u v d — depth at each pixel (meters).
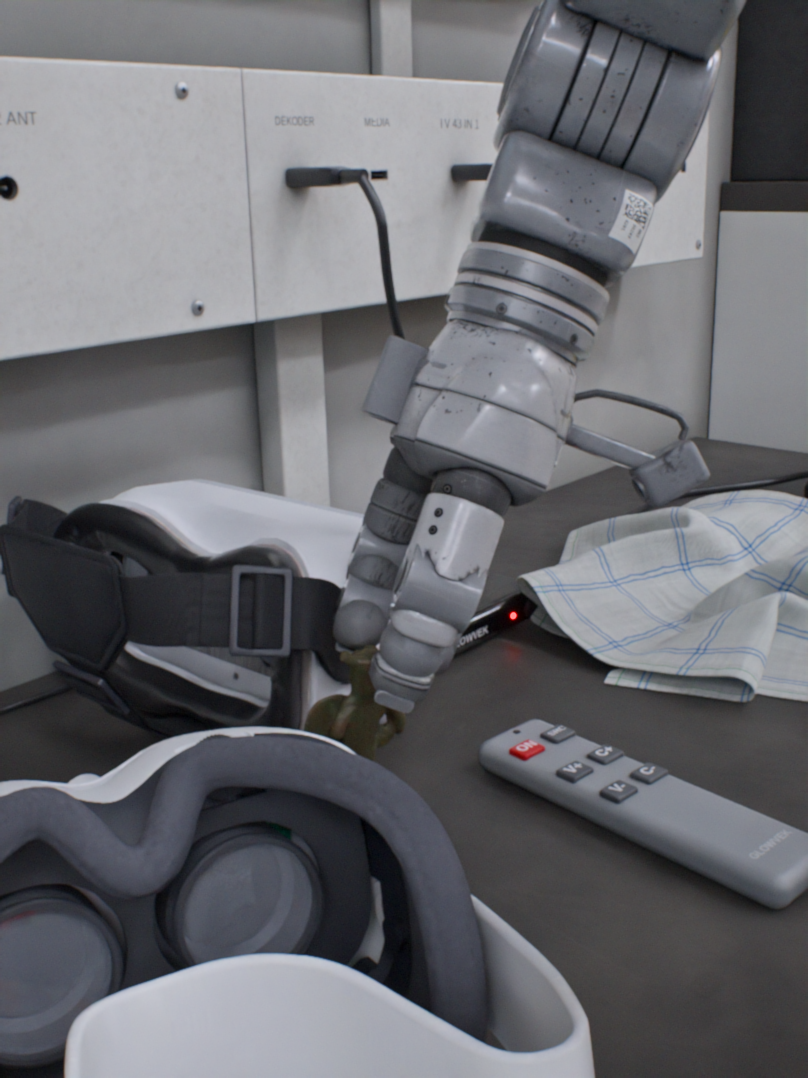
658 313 1.087
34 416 0.620
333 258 0.659
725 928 0.420
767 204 1.100
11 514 0.565
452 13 0.802
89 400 0.644
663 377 1.116
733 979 0.393
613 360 1.043
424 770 0.538
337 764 0.322
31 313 0.525
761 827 0.457
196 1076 0.291
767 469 1.047
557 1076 0.252
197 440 0.707
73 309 0.541
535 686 0.622
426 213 0.710
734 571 0.757
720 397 1.184
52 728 0.588
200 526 0.580
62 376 0.628
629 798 0.481
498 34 0.843
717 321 1.166
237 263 0.608
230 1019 0.294
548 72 0.412
